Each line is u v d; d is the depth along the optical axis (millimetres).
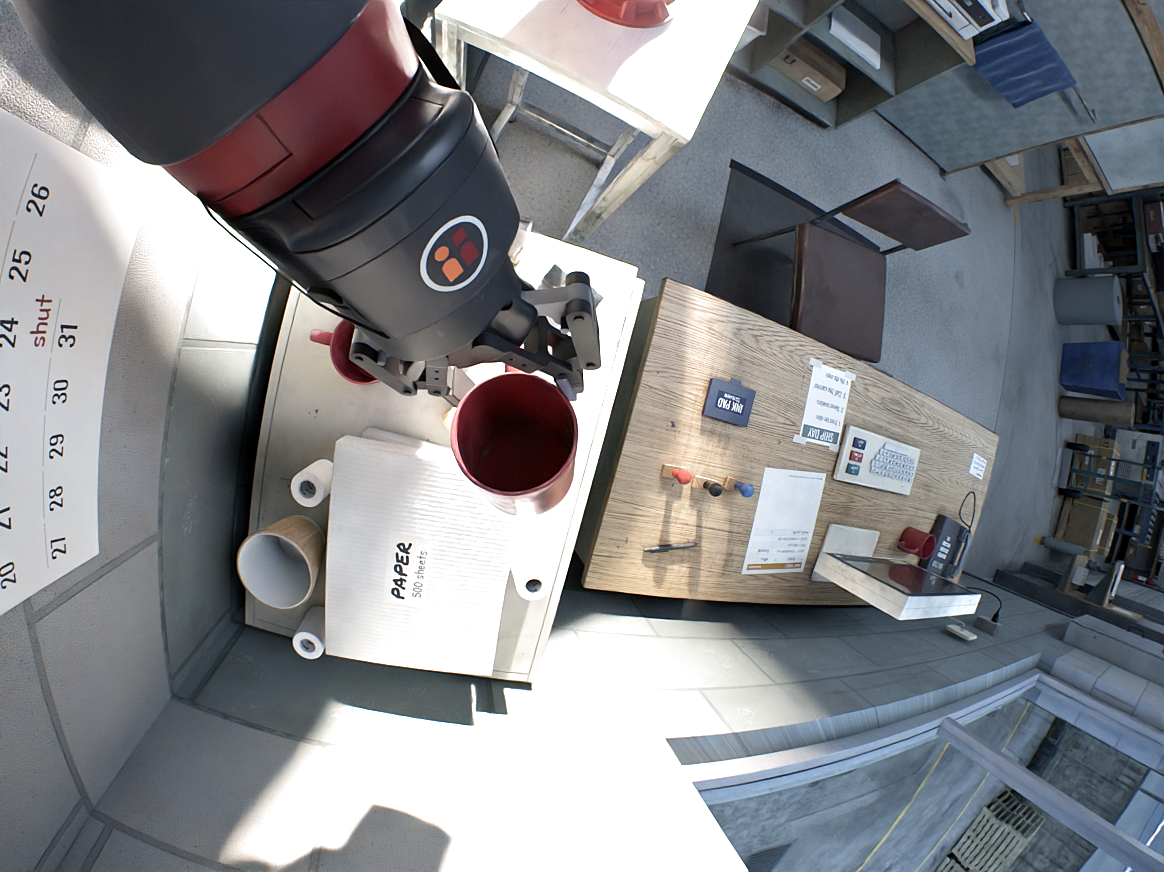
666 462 1005
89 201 172
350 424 560
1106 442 2753
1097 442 2851
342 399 554
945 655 1058
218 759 313
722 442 1037
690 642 971
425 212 103
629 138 1350
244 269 435
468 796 414
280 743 382
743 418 1027
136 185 213
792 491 1107
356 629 489
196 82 59
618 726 622
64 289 172
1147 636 1364
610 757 545
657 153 716
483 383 295
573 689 700
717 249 1791
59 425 189
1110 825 292
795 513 1118
